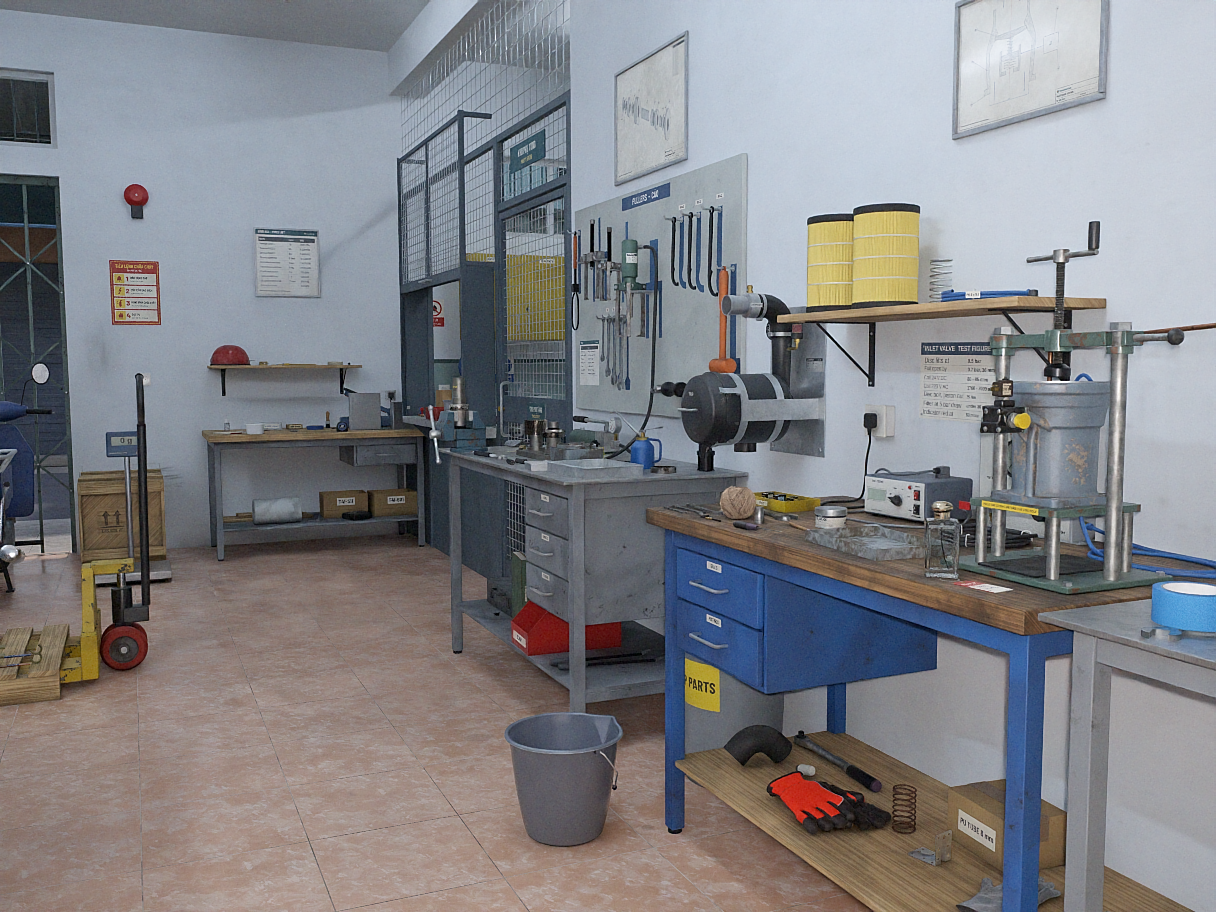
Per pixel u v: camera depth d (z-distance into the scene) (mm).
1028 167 2384
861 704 3015
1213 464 2003
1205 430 2016
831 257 2759
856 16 2915
